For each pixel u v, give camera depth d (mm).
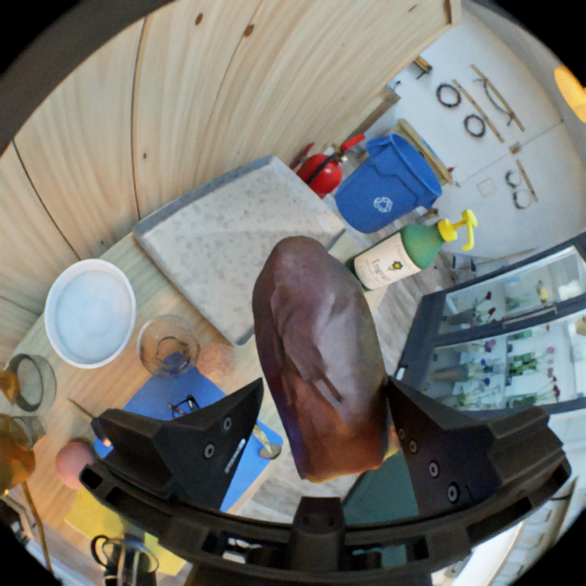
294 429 100
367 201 1583
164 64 116
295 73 264
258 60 191
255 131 383
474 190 1863
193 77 161
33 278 175
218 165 407
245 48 156
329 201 1835
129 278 279
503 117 1005
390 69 399
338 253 478
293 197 461
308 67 261
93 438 191
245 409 96
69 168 134
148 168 254
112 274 236
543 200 1208
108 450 194
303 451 96
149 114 169
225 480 74
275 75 244
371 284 426
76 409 185
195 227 344
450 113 1427
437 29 187
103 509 147
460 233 2352
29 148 68
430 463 56
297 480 1079
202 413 78
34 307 203
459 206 2136
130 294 230
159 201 350
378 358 110
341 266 110
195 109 218
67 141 106
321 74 303
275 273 104
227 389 305
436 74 1162
